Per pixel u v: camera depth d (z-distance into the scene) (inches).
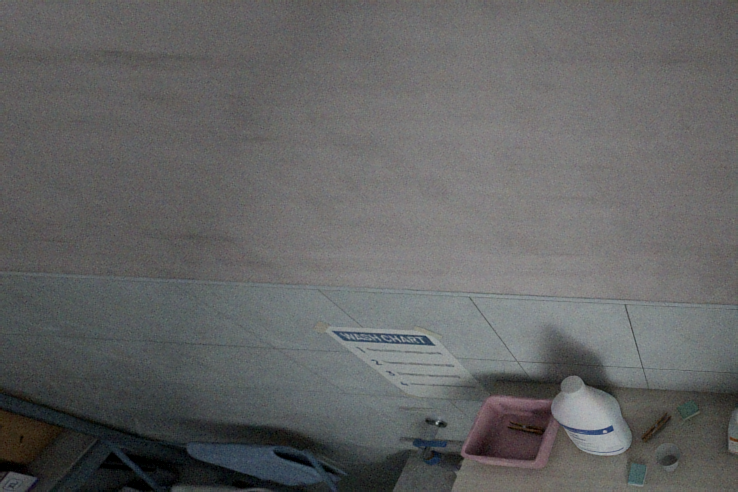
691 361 30.39
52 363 38.00
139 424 51.03
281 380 37.78
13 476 46.92
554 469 30.70
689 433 32.17
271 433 50.54
